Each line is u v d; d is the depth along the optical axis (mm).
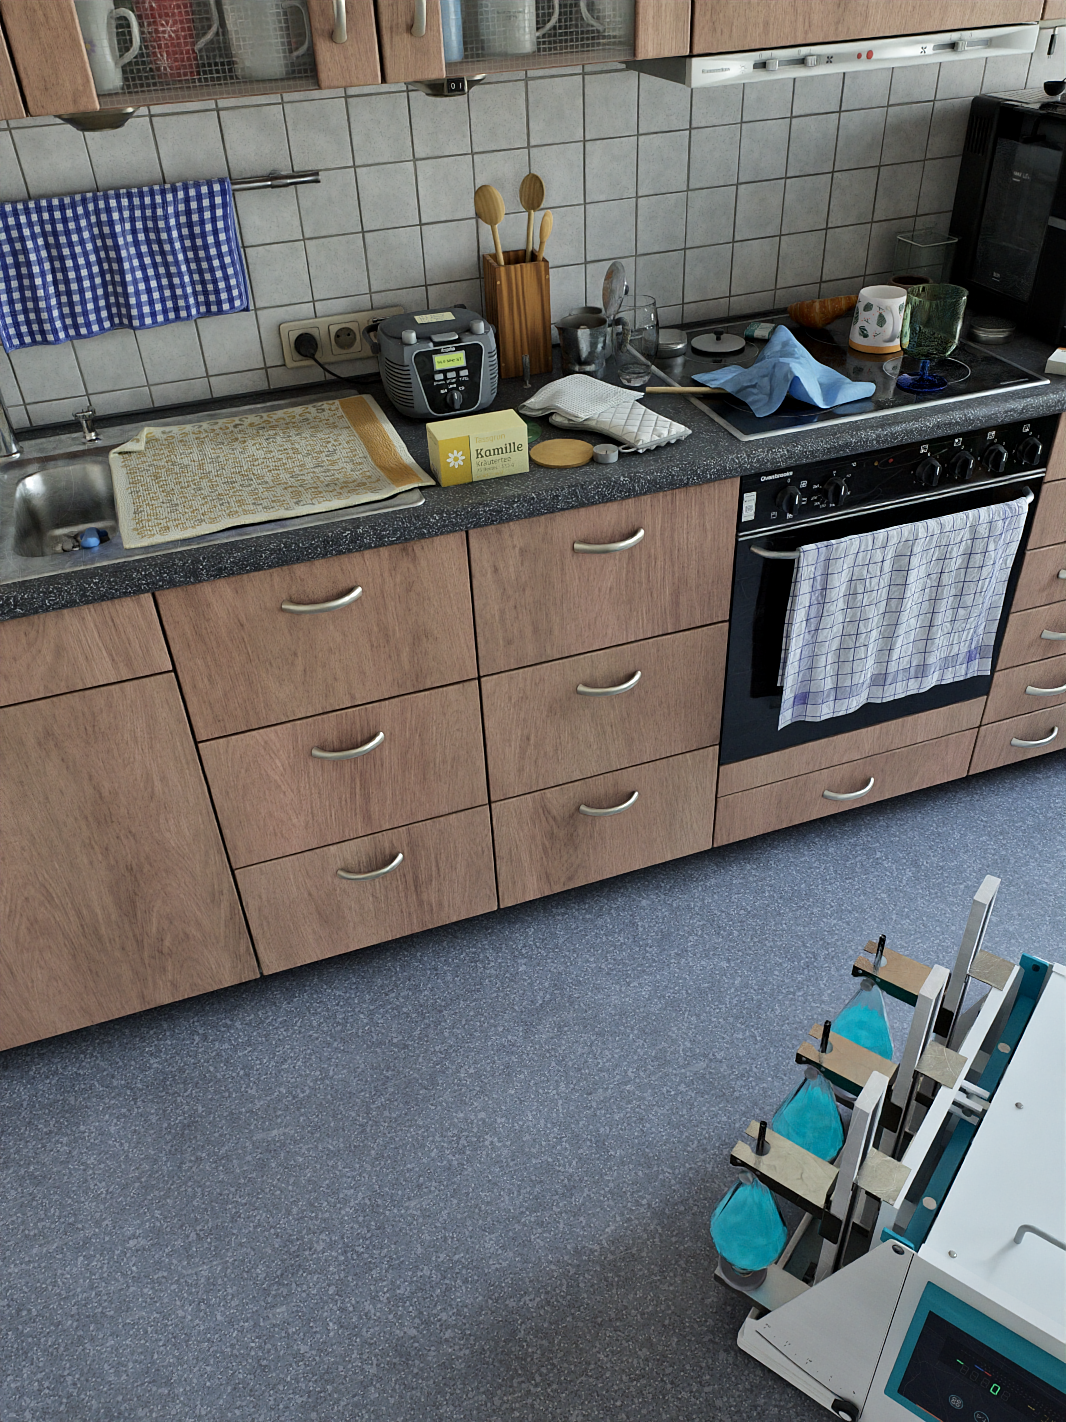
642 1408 1500
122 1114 1897
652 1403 1504
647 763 2016
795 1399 1501
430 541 1610
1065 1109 1319
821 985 2054
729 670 1951
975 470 1879
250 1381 1548
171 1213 1751
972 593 1954
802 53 1632
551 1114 1862
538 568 1698
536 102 1861
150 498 1648
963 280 2171
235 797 1752
